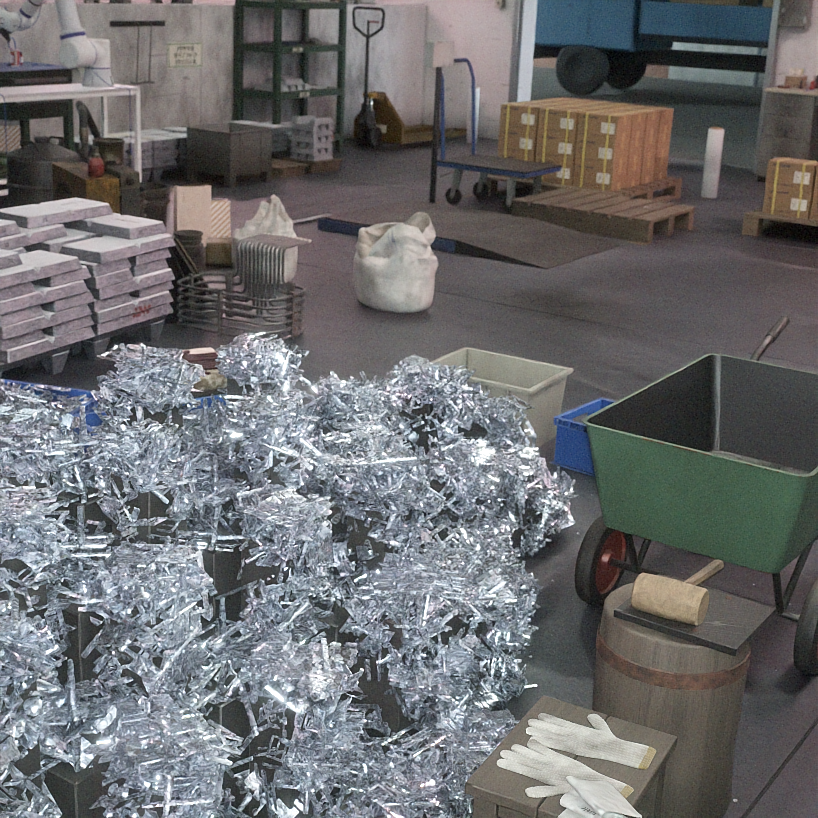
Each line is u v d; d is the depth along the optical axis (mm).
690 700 2470
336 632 2647
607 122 9070
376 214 8314
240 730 2444
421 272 6210
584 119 9160
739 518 2985
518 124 9459
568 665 3160
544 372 4689
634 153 9354
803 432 3629
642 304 6664
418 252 6171
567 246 7874
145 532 2436
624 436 3074
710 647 2430
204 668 2429
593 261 7608
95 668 2296
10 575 2131
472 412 3828
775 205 8544
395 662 2609
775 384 3664
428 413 3496
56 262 4987
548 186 9339
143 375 2581
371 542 2809
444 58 8692
